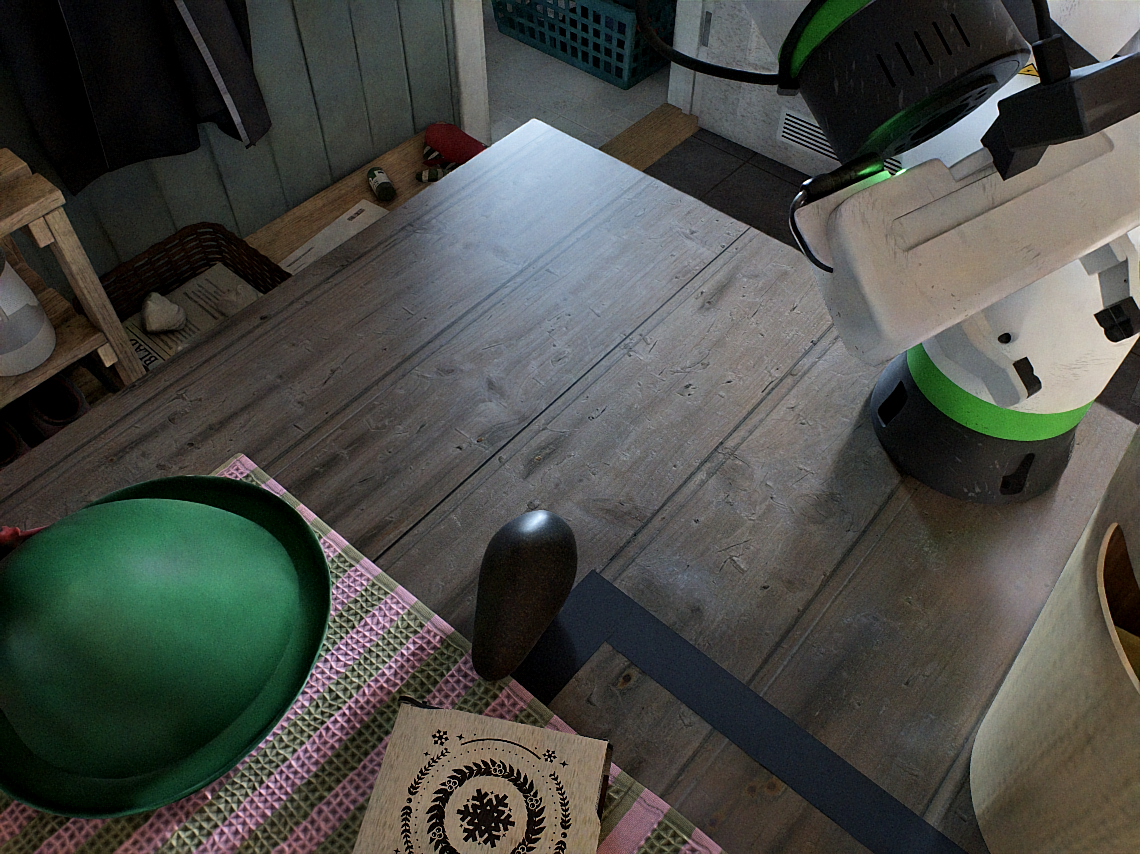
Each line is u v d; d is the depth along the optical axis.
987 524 0.678
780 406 0.747
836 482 0.701
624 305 0.819
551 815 0.494
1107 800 0.392
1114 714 0.368
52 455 0.712
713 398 0.752
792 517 0.681
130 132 1.123
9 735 0.568
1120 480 0.371
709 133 2.426
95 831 0.537
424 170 1.564
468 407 0.745
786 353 0.784
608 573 0.651
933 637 0.621
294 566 0.643
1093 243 0.439
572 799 0.499
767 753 0.572
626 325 0.803
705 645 0.617
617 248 0.866
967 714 0.588
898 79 0.415
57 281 1.260
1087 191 0.444
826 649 0.616
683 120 2.453
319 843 0.535
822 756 0.571
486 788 0.502
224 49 1.047
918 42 0.410
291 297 0.823
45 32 1.056
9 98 1.082
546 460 0.712
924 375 0.663
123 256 1.321
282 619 0.603
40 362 0.943
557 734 0.521
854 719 0.586
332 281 0.836
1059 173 0.446
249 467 0.703
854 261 0.409
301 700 0.589
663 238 0.875
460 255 0.859
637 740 0.577
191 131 1.155
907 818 0.547
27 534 0.550
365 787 0.555
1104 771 0.387
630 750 0.573
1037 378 0.427
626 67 2.479
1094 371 0.590
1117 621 0.559
